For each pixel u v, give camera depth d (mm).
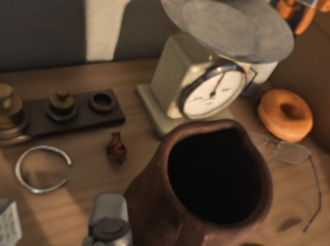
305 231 468
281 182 518
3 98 383
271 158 545
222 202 355
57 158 432
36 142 438
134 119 512
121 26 537
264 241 443
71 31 501
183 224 237
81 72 543
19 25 455
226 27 437
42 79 509
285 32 446
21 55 496
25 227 367
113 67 573
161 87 491
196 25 418
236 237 245
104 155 455
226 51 401
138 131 499
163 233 266
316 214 468
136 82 566
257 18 470
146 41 590
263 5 478
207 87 465
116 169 447
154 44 605
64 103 443
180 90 456
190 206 407
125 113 515
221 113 552
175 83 454
